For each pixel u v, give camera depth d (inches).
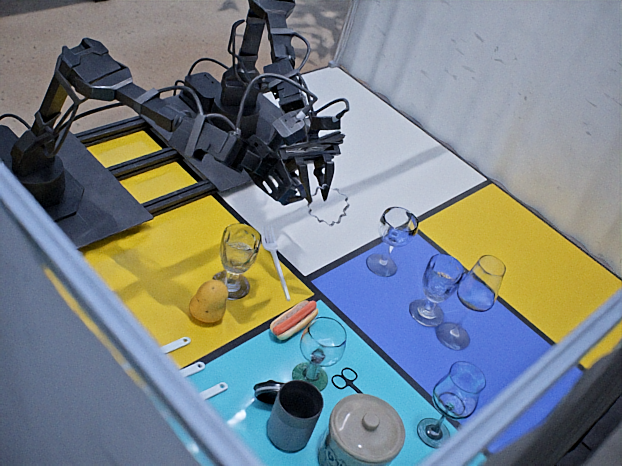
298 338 63.07
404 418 59.65
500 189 86.40
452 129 89.62
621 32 71.46
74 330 21.69
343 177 80.90
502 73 81.95
